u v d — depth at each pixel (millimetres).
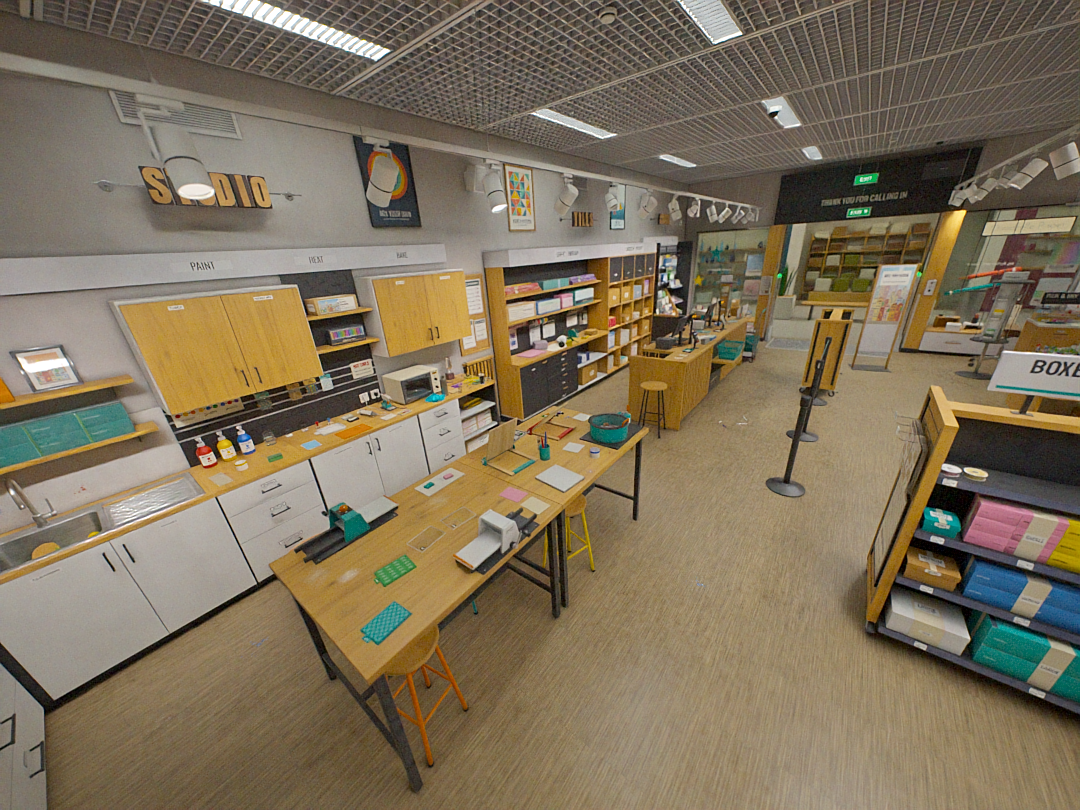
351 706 2098
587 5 2214
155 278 2495
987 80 3754
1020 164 6223
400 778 1794
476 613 2583
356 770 1832
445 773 1801
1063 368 1676
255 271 2900
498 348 5054
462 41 2549
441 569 1787
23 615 1984
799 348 8132
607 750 1846
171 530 2386
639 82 3275
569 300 5821
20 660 2007
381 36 2393
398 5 2087
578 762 1810
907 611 2098
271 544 2864
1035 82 3913
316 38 2352
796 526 3186
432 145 2076
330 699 2139
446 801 1709
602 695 2074
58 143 2134
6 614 1939
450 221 4219
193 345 2507
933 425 1978
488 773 1792
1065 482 1791
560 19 2307
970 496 2017
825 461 4065
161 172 2376
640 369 4959
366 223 3522
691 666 2188
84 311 2329
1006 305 5586
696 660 2217
